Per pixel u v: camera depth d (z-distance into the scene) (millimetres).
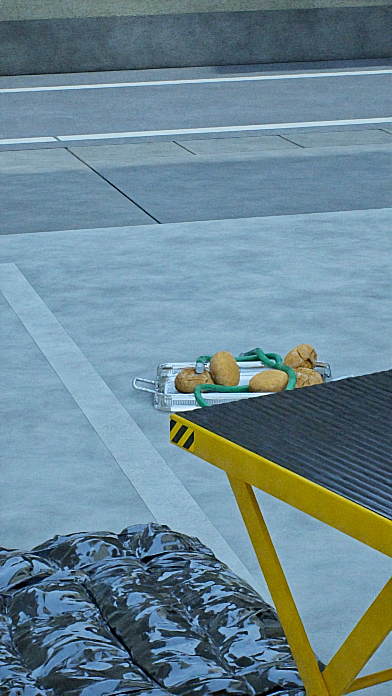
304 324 4933
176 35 10781
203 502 3600
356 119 8647
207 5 10789
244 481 1968
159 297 5260
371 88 9749
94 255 5823
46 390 4369
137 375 4481
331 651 2922
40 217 6446
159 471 3782
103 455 3891
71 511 3564
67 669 2733
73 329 4924
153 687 2696
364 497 1807
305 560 3297
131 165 7480
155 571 3139
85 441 3986
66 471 3794
